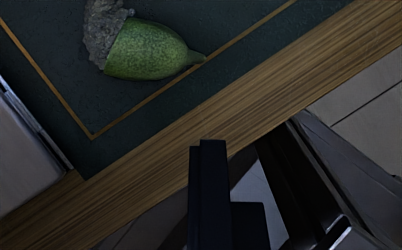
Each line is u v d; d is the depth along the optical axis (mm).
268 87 214
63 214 226
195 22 207
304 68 213
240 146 220
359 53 212
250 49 210
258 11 206
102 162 220
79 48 208
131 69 190
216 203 92
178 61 192
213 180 98
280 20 207
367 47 211
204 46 209
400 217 899
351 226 310
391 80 995
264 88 214
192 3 205
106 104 214
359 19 208
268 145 512
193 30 208
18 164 207
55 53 208
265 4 206
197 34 208
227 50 210
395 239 909
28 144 205
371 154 1030
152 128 217
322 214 344
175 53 190
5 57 208
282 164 472
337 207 334
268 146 510
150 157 220
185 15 206
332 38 210
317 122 866
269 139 540
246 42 209
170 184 223
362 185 883
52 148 210
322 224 336
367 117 1012
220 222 88
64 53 209
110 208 225
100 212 226
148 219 889
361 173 878
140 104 214
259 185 770
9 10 204
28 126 206
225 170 100
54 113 214
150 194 224
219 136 219
